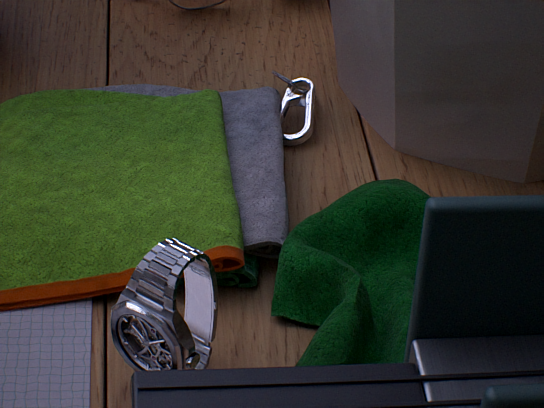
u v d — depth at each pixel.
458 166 0.741
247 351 0.615
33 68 0.809
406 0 0.685
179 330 0.549
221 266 0.637
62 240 0.642
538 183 0.734
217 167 0.680
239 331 0.626
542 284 0.480
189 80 0.805
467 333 0.491
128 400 0.586
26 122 0.715
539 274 0.478
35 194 0.662
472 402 0.461
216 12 0.875
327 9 0.885
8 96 0.782
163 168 0.686
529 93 0.693
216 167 0.680
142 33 0.849
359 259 0.652
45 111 0.722
